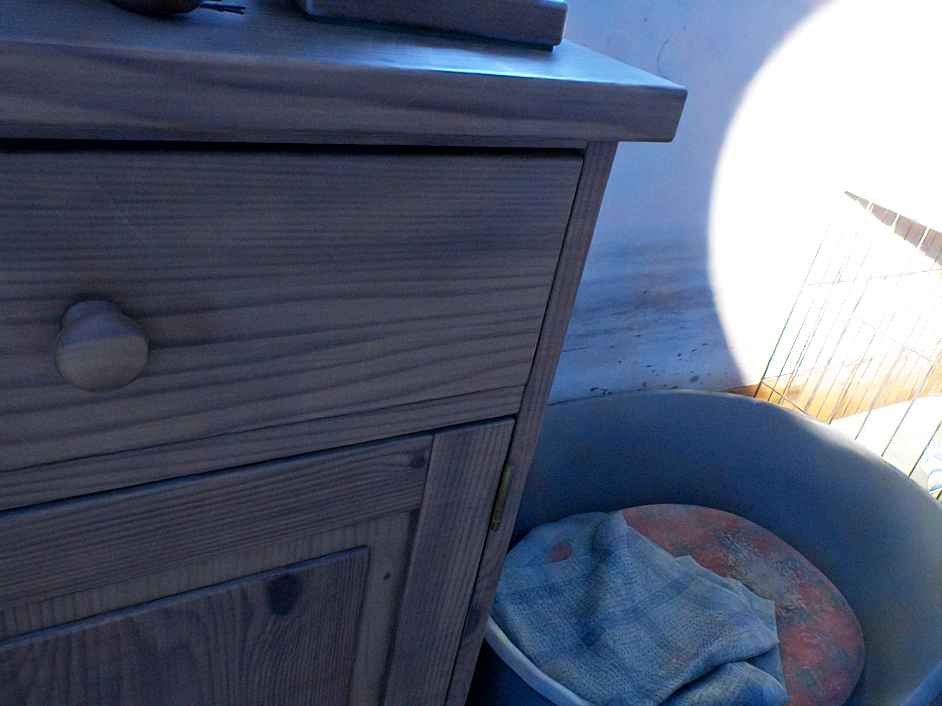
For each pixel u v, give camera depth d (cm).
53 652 43.4
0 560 38.3
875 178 135.3
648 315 130.1
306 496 46.2
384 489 49.3
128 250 33.0
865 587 127.9
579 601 111.2
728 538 130.8
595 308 122.6
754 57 111.0
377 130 33.0
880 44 122.8
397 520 52.9
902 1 120.1
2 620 41.3
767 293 143.8
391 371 43.9
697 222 123.7
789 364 161.5
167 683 49.3
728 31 106.1
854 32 118.5
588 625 106.8
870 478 128.9
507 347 47.5
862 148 134.8
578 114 37.7
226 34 31.4
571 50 44.4
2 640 41.9
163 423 38.4
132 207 32.2
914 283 169.5
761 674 102.8
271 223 35.6
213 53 28.4
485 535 57.3
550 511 132.9
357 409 44.2
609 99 38.1
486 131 35.6
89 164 30.5
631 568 114.4
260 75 29.4
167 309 35.3
